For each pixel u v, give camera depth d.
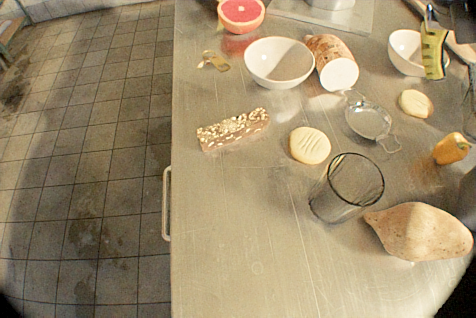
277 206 0.343
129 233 1.109
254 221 0.333
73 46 1.982
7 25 2.036
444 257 0.236
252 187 0.361
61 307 0.923
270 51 0.483
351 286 0.280
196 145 0.406
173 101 0.464
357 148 0.389
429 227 0.244
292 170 0.373
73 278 0.996
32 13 2.212
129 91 1.629
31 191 1.242
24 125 1.513
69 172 1.301
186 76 0.502
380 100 0.444
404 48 0.493
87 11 2.320
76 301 0.941
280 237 0.319
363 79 0.476
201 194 0.358
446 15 0.158
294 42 0.460
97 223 1.138
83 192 1.232
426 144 0.386
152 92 1.613
